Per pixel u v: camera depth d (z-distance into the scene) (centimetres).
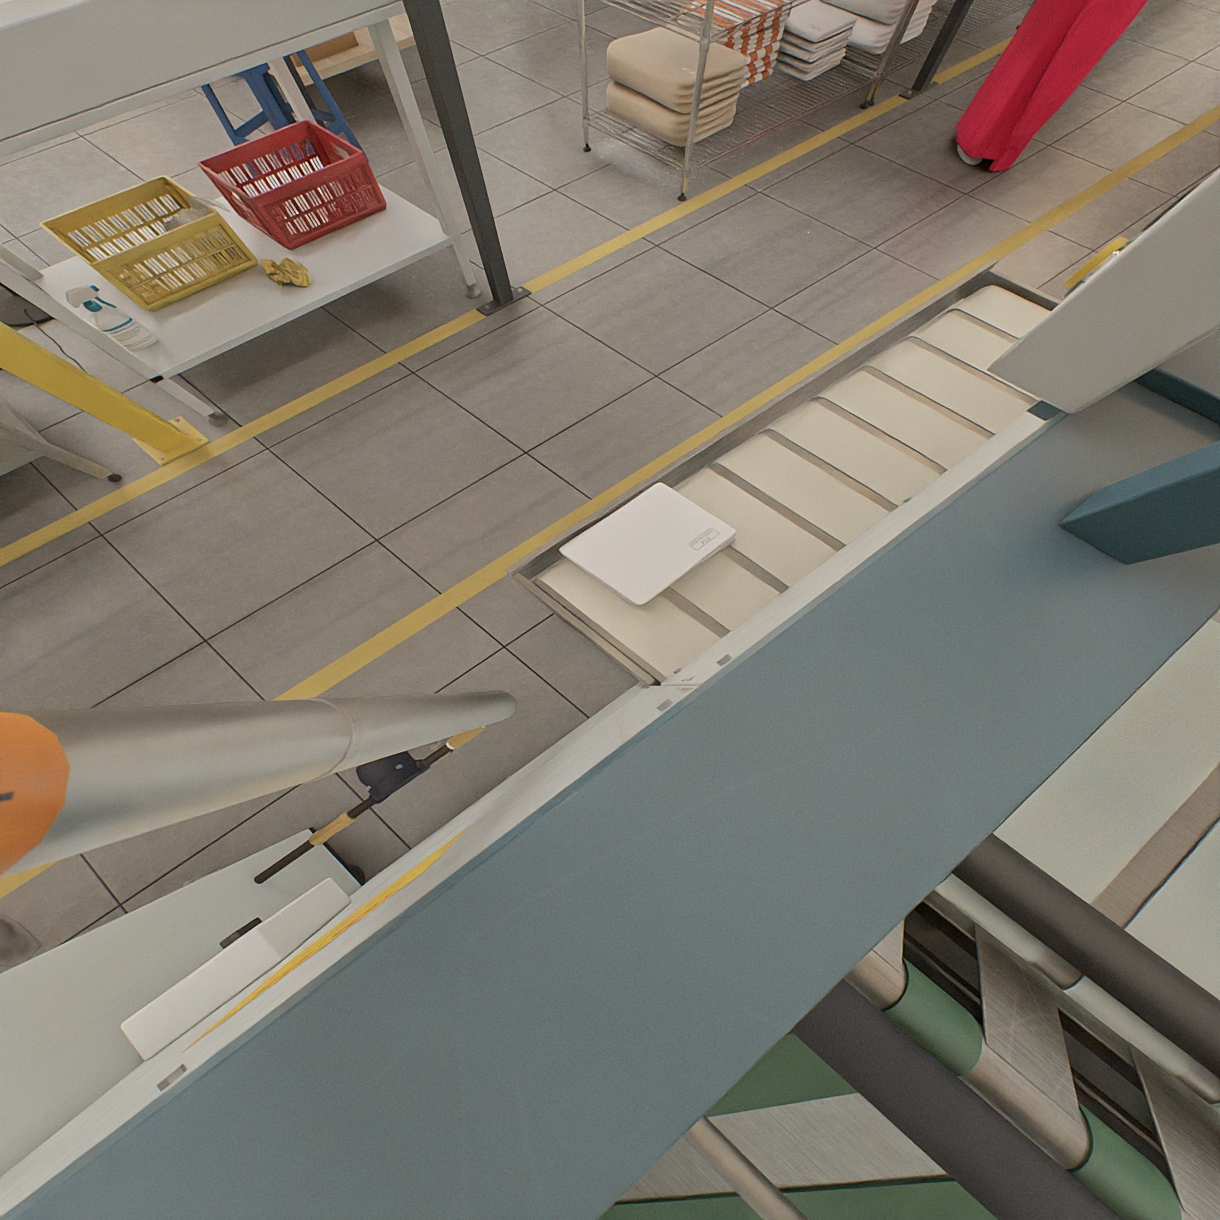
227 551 142.4
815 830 23.7
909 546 28.8
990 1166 27.2
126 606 136.8
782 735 25.2
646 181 197.2
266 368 165.3
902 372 96.1
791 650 26.8
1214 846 46.1
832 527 84.6
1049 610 27.5
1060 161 200.6
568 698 127.8
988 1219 34.1
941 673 26.3
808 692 26.0
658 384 162.5
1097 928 37.7
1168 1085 38.3
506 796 58.0
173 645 132.9
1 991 52.9
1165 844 46.3
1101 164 199.8
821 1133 38.4
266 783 24.6
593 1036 21.1
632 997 21.5
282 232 144.6
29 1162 37.2
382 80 221.3
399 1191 19.4
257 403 160.4
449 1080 20.6
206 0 86.3
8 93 82.1
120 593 138.1
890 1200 36.9
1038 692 25.9
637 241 185.5
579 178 198.2
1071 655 26.6
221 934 74.9
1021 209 190.8
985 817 23.9
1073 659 26.5
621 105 184.2
